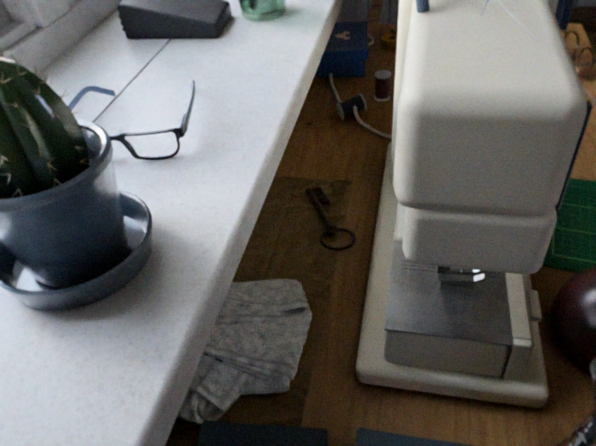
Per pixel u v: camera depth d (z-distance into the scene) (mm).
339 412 490
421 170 345
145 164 458
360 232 672
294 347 510
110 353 311
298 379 517
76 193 298
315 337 553
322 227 683
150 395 288
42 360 311
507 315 458
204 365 496
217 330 510
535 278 595
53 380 300
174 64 608
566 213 668
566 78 314
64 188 290
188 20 644
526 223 359
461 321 456
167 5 659
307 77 585
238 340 508
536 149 320
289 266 634
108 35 687
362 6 2362
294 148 828
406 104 324
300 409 494
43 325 330
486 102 311
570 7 547
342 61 977
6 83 274
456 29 377
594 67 955
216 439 454
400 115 331
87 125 340
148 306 336
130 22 655
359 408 491
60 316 335
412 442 441
